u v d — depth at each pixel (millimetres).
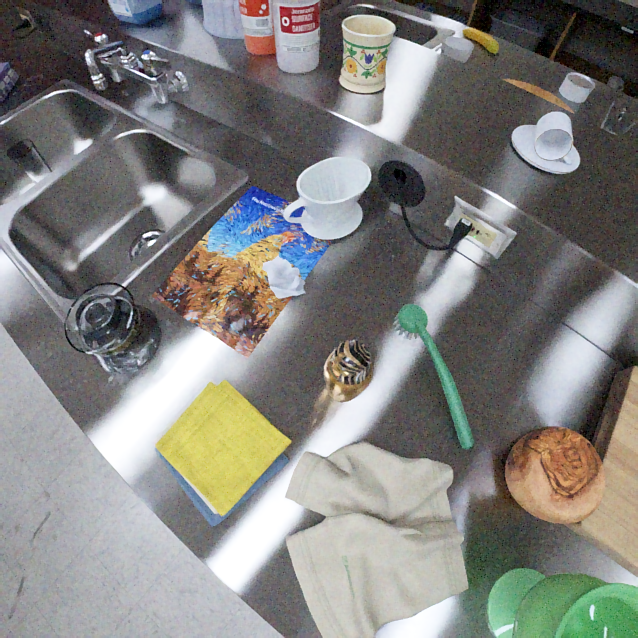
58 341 523
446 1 2146
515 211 455
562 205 457
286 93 562
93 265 809
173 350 518
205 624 1059
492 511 423
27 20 916
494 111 551
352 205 566
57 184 691
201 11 734
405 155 511
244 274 572
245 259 584
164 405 483
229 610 1081
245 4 536
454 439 465
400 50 638
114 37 728
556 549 400
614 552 365
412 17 1023
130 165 813
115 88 837
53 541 1153
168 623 1056
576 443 372
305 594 384
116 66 678
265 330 531
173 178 849
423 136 511
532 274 515
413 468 439
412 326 499
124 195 853
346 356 354
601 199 466
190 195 852
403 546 382
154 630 1045
